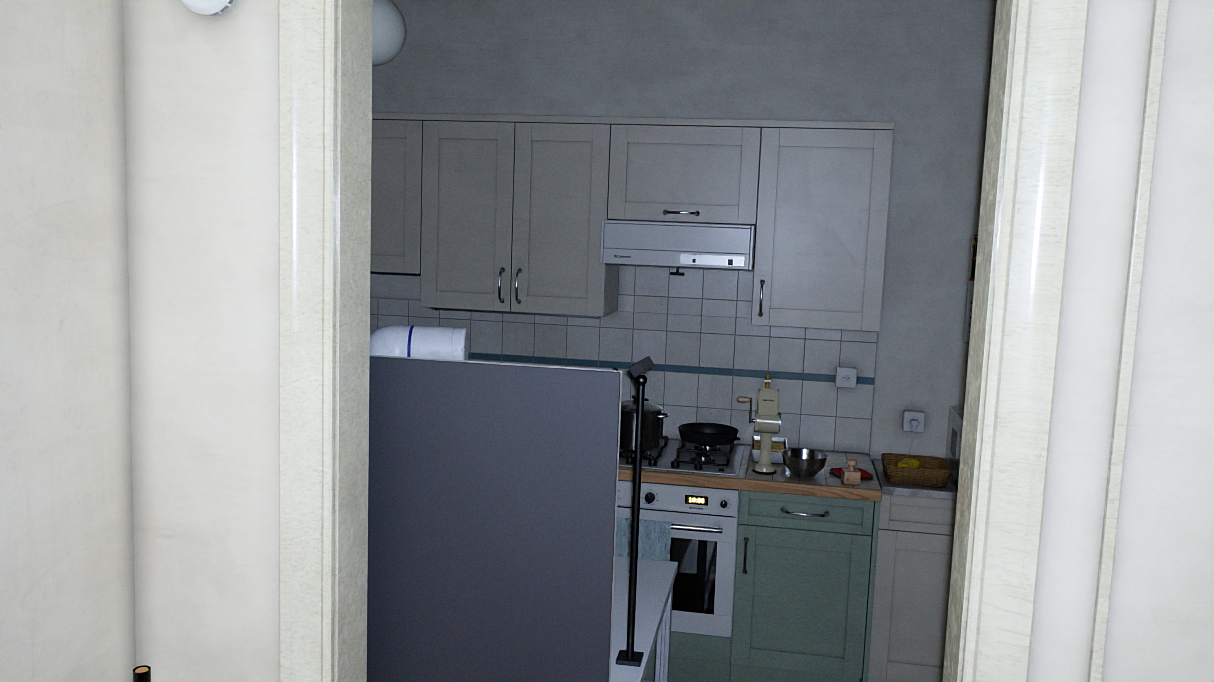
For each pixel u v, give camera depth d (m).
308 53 1.547
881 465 4.116
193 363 1.654
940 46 4.012
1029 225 1.385
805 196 3.856
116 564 1.670
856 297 3.862
